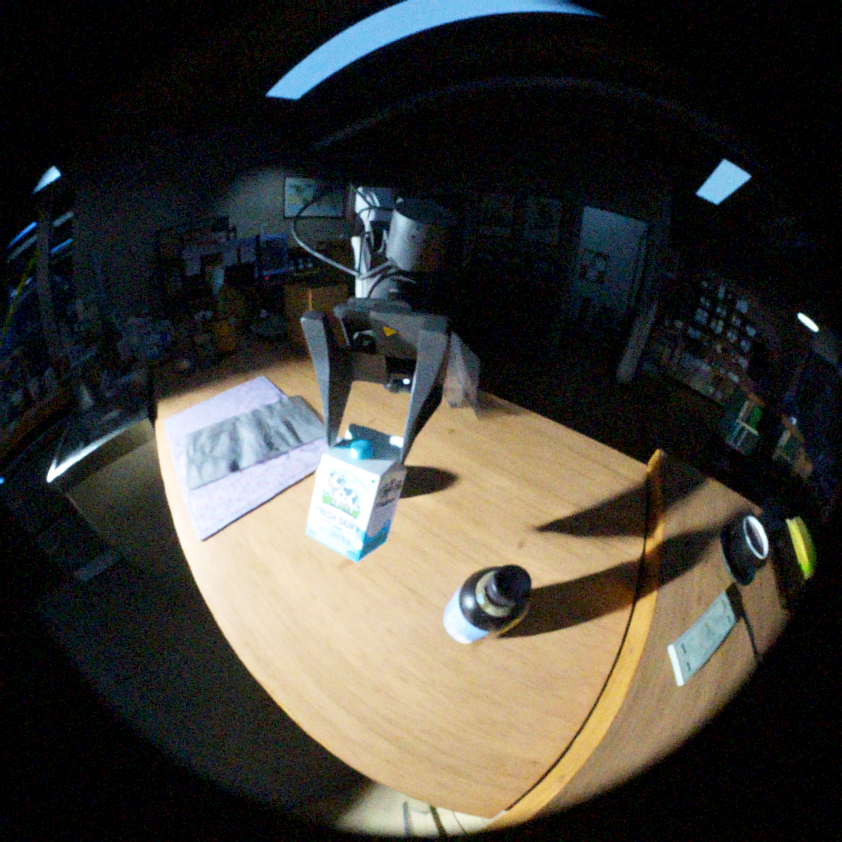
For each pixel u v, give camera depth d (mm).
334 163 2577
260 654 163
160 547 524
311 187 2563
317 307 677
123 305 1487
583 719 89
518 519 343
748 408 1072
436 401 260
